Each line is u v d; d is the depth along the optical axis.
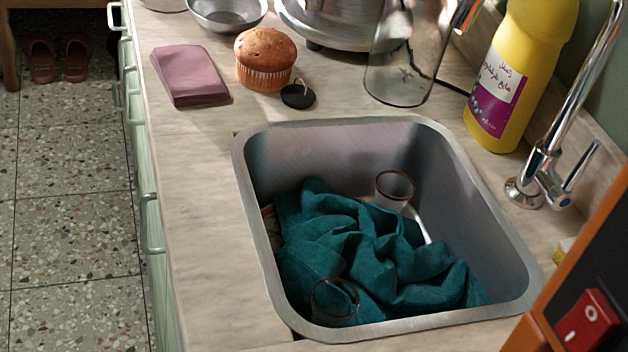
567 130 0.714
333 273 0.761
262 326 0.603
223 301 0.616
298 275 0.749
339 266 0.767
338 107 0.862
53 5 1.901
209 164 0.747
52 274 1.611
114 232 1.734
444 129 0.858
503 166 0.825
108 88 2.164
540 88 0.773
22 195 1.778
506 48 0.774
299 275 0.748
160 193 0.705
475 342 0.626
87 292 1.589
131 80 1.538
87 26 2.404
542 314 0.316
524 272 0.706
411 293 0.777
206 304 0.611
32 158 1.883
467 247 0.808
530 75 0.757
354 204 0.830
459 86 0.942
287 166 0.851
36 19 2.387
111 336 1.514
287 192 0.882
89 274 1.627
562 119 0.705
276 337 0.596
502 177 0.809
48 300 1.557
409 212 0.925
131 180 1.880
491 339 0.631
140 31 0.920
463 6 0.565
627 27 0.717
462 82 0.951
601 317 0.266
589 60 0.658
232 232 0.679
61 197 1.794
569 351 0.281
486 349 0.622
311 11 0.945
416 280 0.800
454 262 0.826
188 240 0.662
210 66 0.856
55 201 1.780
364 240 0.788
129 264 1.667
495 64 0.795
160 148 0.754
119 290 1.607
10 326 1.494
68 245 1.681
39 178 1.832
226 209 0.701
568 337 0.282
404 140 0.878
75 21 2.416
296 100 0.842
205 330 0.591
